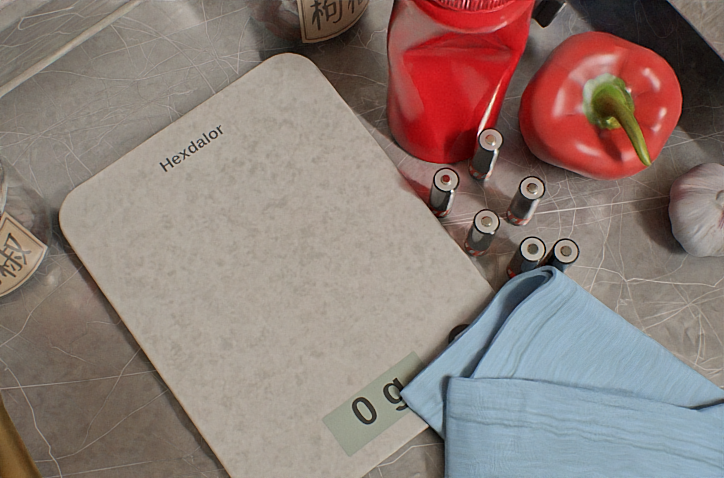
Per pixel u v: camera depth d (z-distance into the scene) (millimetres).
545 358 539
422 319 544
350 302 546
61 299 565
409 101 535
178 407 550
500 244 573
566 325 538
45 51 594
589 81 528
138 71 599
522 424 512
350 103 594
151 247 554
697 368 555
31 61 593
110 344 558
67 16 579
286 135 570
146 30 606
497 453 509
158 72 599
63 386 552
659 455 512
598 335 543
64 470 541
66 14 577
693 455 517
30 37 573
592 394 525
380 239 555
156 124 591
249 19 608
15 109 593
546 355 539
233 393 534
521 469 506
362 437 528
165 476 540
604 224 576
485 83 520
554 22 608
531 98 530
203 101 595
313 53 602
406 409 531
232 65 600
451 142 565
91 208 559
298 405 532
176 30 606
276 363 538
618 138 526
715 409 527
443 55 500
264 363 538
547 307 528
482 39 452
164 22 607
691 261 570
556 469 504
